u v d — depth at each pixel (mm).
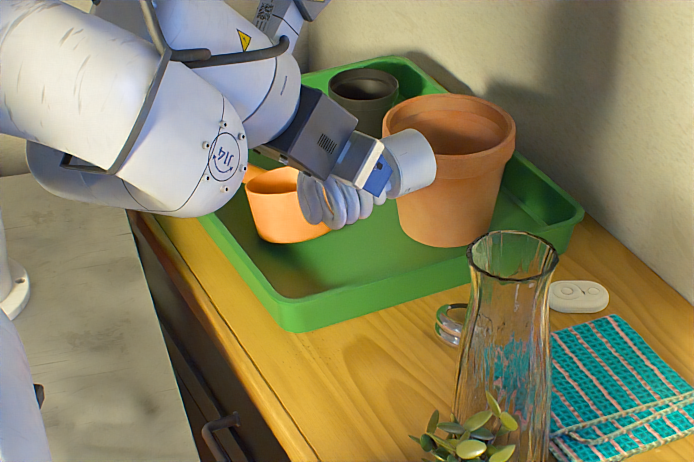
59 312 1305
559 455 1206
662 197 1390
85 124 775
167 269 1465
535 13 1520
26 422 737
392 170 1058
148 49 800
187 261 1442
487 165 1393
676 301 1389
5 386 748
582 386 1266
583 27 1444
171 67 808
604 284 1411
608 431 1222
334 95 1590
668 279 1414
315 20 2060
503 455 1064
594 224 1498
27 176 1496
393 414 1253
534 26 1528
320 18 2042
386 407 1261
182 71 816
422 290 1383
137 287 1337
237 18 923
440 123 1488
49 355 1255
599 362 1293
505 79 1610
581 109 1483
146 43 802
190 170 823
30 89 764
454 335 1317
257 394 1286
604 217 1492
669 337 1343
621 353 1304
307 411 1256
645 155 1399
